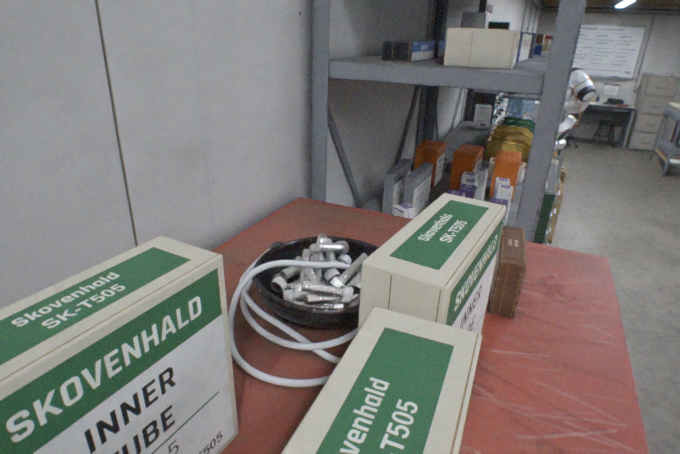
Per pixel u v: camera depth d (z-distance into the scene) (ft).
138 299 0.807
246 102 2.290
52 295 0.806
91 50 1.467
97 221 1.624
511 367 1.480
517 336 1.636
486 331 1.659
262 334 1.583
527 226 2.533
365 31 3.489
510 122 6.996
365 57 3.238
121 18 1.539
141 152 1.741
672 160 20.939
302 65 2.723
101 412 0.769
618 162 23.131
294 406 1.301
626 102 26.806
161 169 1.854
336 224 2.541
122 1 1.528
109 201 1.655
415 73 2.506
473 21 4.313
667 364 8.600
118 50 1.555
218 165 2.187
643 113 24.970
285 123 2.679
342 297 1.541
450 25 6.085
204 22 1.905
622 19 25.403
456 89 7.367
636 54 25.671
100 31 1.488
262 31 2.290
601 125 27.833
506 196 3.606
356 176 3.941
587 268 2.139
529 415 1.291
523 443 1.200
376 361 0.672
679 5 22.538
